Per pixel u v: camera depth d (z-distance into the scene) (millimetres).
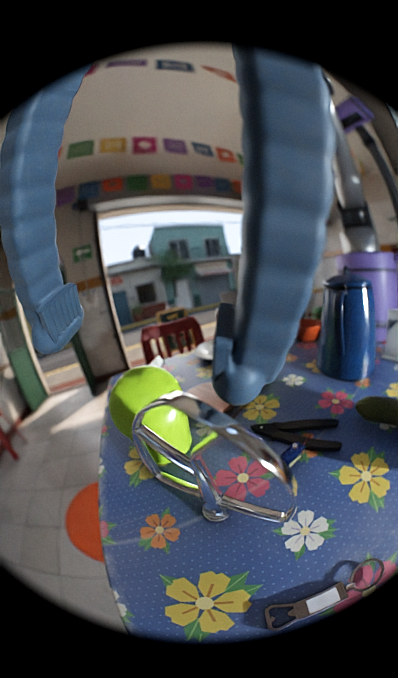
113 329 2263
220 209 2726
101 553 160
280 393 281
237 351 83
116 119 575
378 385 204
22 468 694
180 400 74
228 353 78
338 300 209
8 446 738
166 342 1076
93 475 808
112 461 190
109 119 540
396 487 56
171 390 179
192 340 2748
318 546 53
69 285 101
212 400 288
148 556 70
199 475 90
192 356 552
